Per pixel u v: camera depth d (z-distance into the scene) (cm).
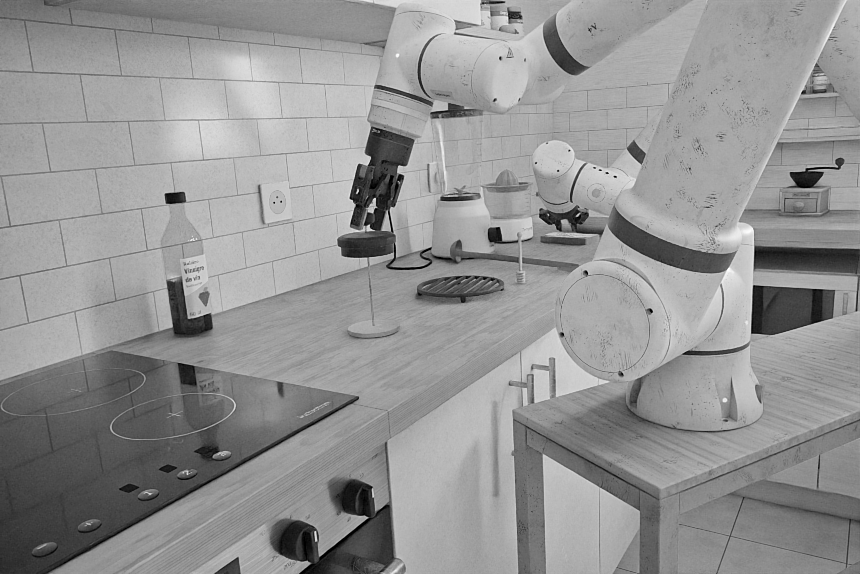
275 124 149.4
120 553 57.9
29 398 95.0
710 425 99.7
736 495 231.0
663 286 82.9
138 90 121.4
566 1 264.0
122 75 118.7
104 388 97.3
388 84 109.5
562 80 109.7
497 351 108.8
